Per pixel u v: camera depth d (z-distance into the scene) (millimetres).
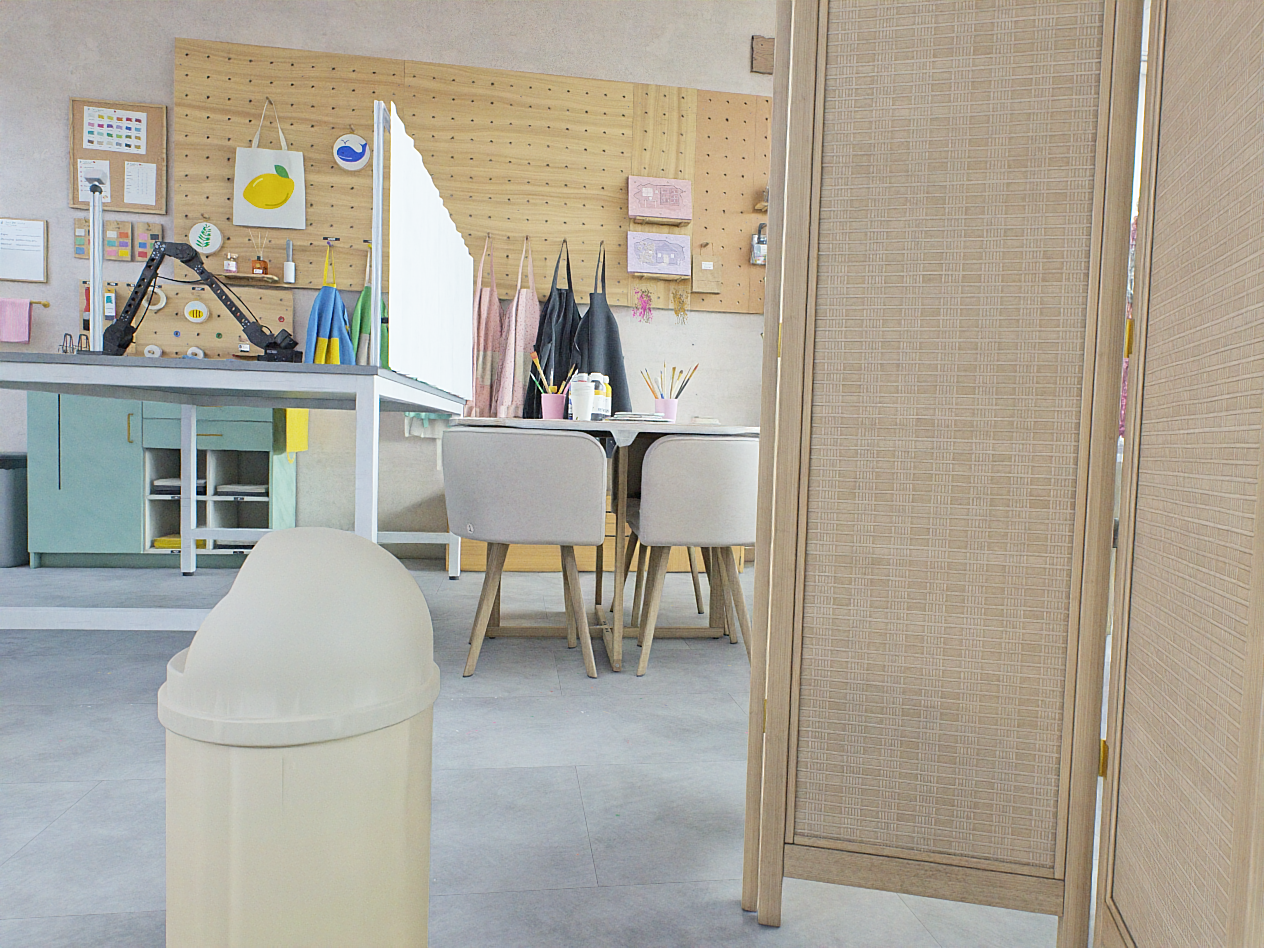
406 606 700
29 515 3761
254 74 4184
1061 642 1066
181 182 4159
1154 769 882
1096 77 1030
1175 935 799
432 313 2722
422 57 4341
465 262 3536
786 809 1149
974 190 1066
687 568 4258
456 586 3684
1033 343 1059
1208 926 722
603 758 1749
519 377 4390
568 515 2233
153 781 1568
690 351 4650
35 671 2236
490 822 1443
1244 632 678
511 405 4397
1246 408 694
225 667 619
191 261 2979
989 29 1054
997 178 1060
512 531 2236
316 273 4282
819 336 1116
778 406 1126
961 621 1092
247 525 4312
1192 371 824
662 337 4621
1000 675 1084
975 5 1057
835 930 1153
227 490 3939
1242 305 712
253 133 4198
